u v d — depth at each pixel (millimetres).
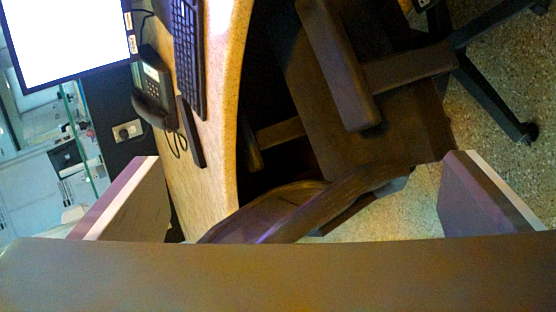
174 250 60
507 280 50
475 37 1075
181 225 2008
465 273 52
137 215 105
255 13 1758
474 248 56
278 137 1273
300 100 1235
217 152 1093
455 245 57
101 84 1601
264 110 2053
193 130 1182
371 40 882
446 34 1162
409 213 1794
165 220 128
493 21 1005
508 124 1091
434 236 1691
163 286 53
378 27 849
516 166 1223
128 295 52
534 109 1100
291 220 721
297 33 1124
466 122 1357
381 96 920
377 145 992
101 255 59
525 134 1074
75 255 59
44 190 5642
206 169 1245
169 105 1289
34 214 5599
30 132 13059
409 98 844
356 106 715
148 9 1246
